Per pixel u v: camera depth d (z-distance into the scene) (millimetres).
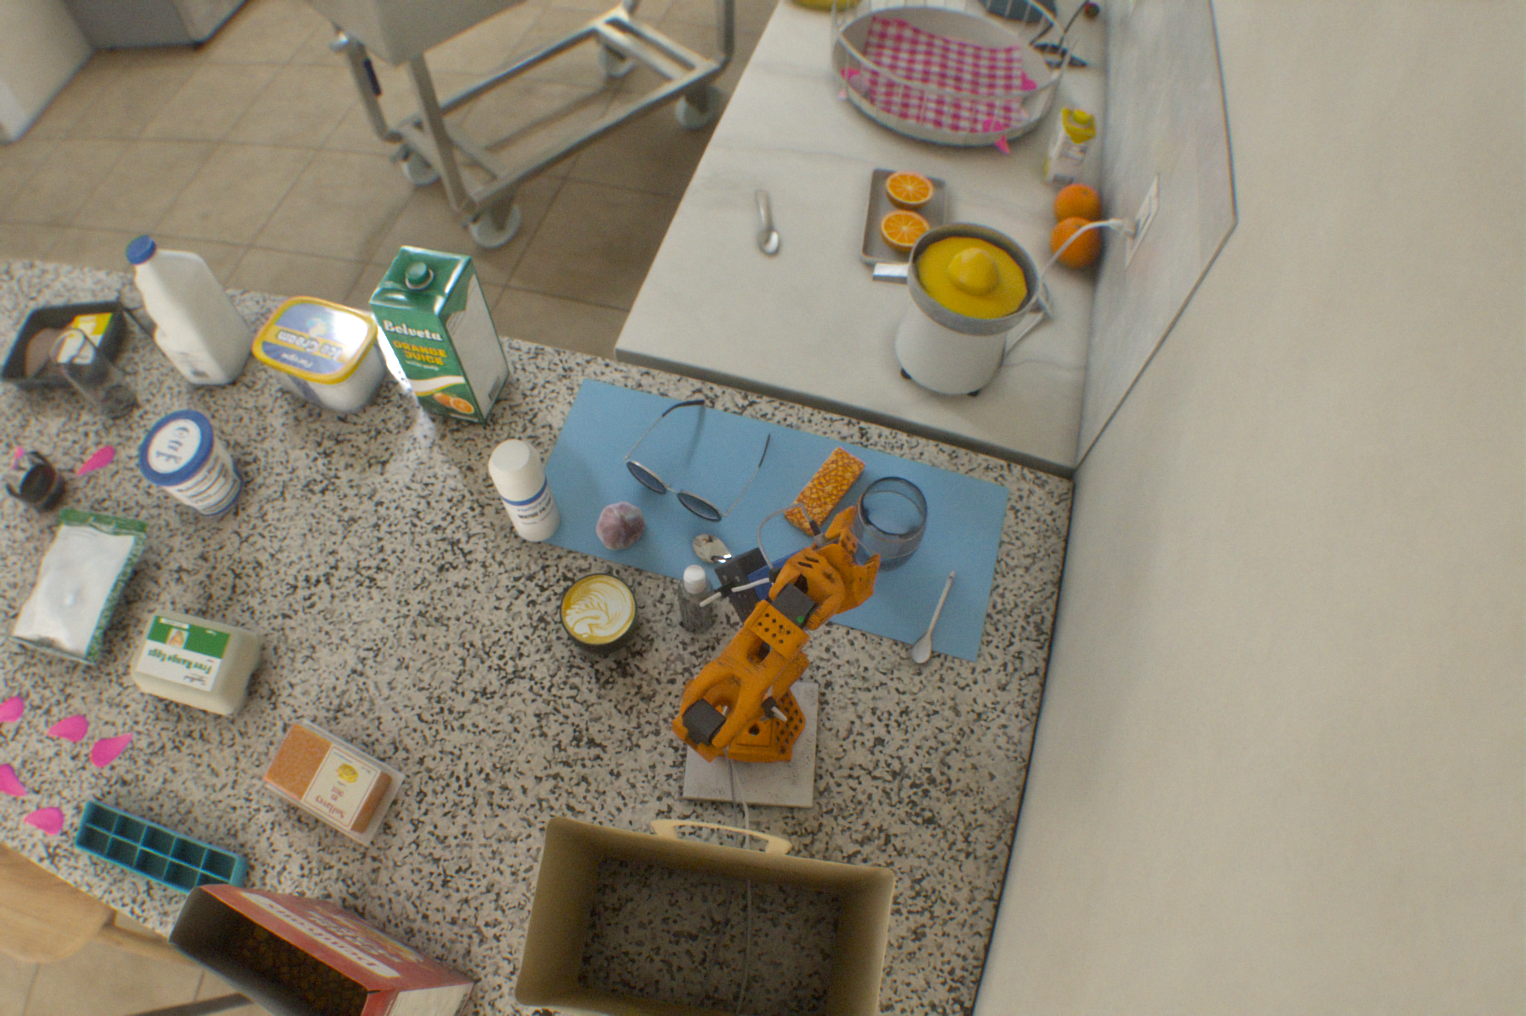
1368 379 426
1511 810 251
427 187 2544
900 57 1399
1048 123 1347
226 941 733
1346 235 470
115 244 2549
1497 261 307
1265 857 428
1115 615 811
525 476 930
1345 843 358
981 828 942
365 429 1142
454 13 1674
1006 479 1093
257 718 1004
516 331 2321
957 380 1103
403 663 1025
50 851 945
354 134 2663
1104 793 711
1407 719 335
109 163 2720
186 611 1055
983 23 1394
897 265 1049
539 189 2518
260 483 1119
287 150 2656
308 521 1095
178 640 966
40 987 1722
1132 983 540
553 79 2719
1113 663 781
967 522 1071
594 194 2502
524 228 2460
